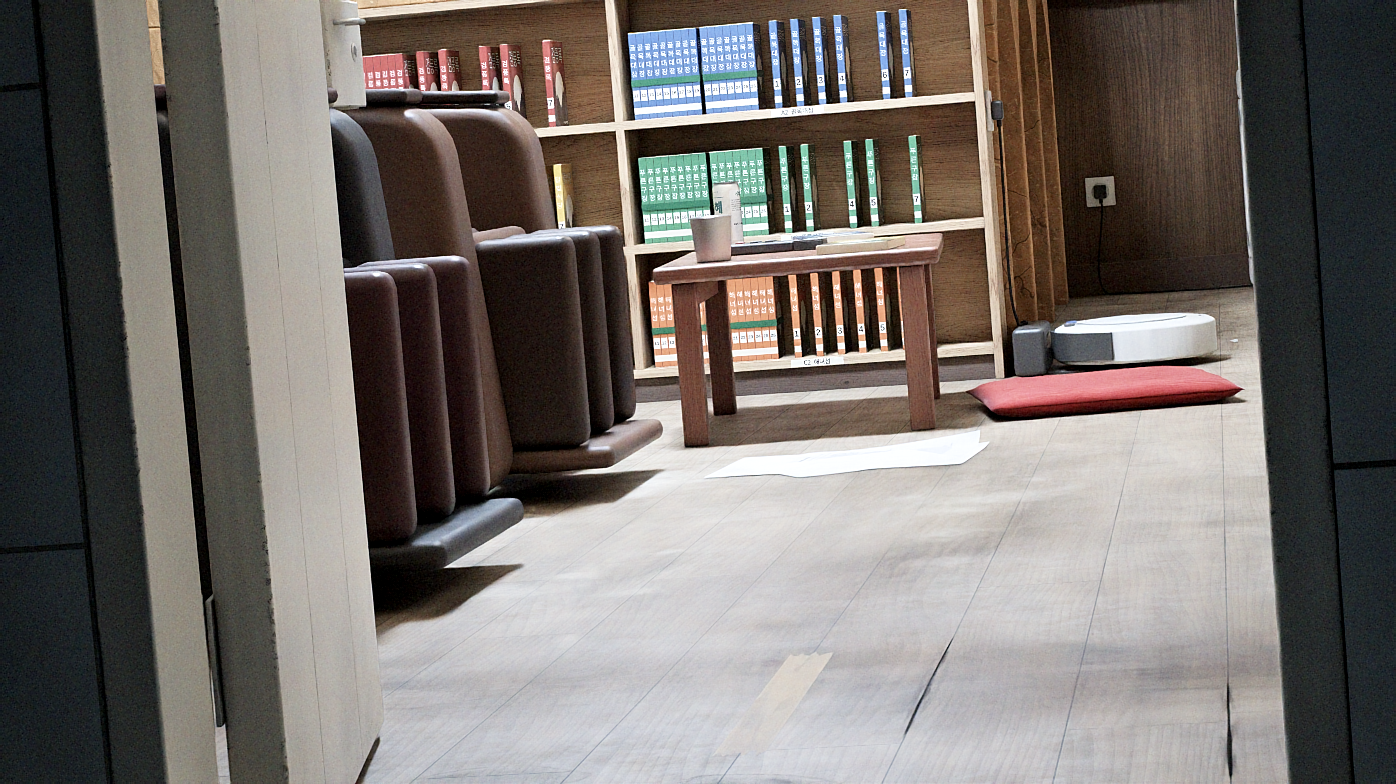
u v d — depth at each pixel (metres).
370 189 4.357
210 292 2.277
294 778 2.335
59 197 2.101
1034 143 8.327
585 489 5.150
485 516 4.106
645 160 6.799
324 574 2.644
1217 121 9.380
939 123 6.838
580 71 6.948
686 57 6.767
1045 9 9.019
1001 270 6.818
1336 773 2.005
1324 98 1.970
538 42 6.957
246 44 2.410
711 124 6.914
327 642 2.625
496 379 4.886
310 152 2.810
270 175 2.497
